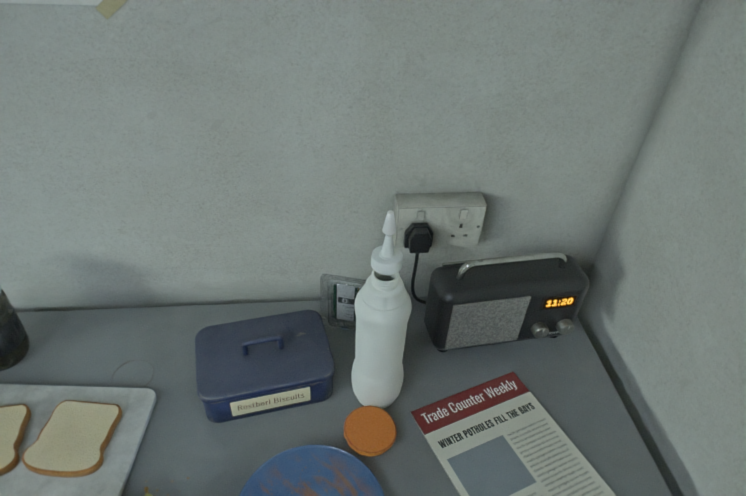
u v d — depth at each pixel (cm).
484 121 85.5
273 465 77.6
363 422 82.1
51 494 74.4
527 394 89.8
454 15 74.6
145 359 93.4
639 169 91.9
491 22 75.7
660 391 88.3
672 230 84.0
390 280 76.8
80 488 75.1
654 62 81.6
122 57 74.6
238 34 73.8
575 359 96.4
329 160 87.7
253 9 71.9
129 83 76.9
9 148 81.9
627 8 76.1
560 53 79.4
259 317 91.9
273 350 86.4
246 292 105.4
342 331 99.6
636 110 86.7
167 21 72.0
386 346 76.2
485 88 81.9
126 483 76.9
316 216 94.9
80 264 97.4
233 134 83.3
